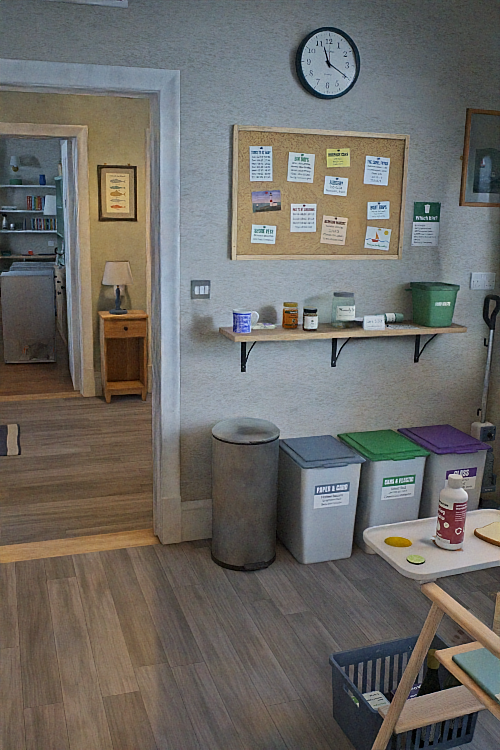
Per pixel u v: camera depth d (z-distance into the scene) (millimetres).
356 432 3646
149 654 2636
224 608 2949
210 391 3407
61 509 3839
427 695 1962
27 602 2951
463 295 3729
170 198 3129
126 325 5697
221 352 3380
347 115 3311
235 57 3092
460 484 1851
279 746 2199
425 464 3501
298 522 3293
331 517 3297
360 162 3371
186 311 3281
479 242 3687
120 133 5625
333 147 3312
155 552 3402
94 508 3863
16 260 12158
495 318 3667
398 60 3328
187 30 3005
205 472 3494
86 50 2899
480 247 3696
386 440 3509
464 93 3472
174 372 3307
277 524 3570
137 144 5685
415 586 3148
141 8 2928
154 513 3536
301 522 3270
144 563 3297
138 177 5746
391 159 3417
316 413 3613
